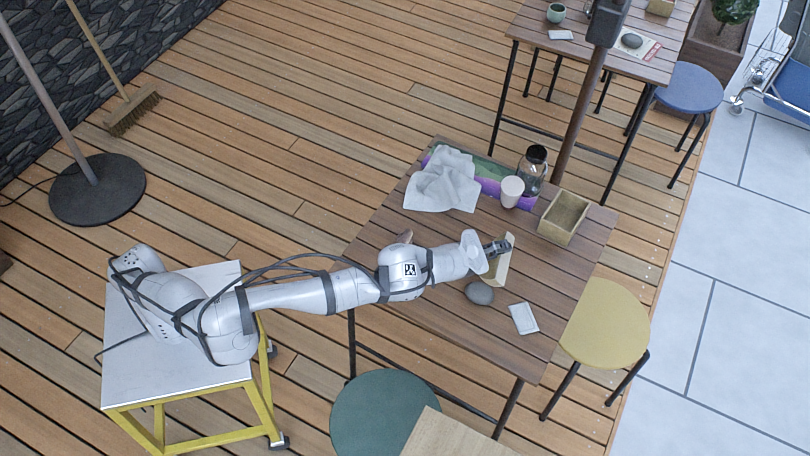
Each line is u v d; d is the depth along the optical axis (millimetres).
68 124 2749
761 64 3280
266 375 1908
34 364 2113
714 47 2603
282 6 3380
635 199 2648
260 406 1632
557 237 1589
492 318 1471
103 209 2481
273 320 2244
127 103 2743
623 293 1836
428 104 2942
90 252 2391
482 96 2988
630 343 1740
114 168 2603
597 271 2415
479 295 1474
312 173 2664
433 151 1780
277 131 2806
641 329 1767
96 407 2036
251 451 1968
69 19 2534
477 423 2045
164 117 2855
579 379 2147
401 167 2701
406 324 2252
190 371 1479
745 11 2501
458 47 3204
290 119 2854
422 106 2933
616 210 2611
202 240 2441
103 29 2712
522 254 1583
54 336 2178
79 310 2241
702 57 2658
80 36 2617
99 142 2733
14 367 2104
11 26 2314
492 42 3238
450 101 2960
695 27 2682
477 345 1429
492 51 3194
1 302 2249
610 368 1697
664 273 2421
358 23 3297
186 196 2568
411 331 2236
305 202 2569
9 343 2156
